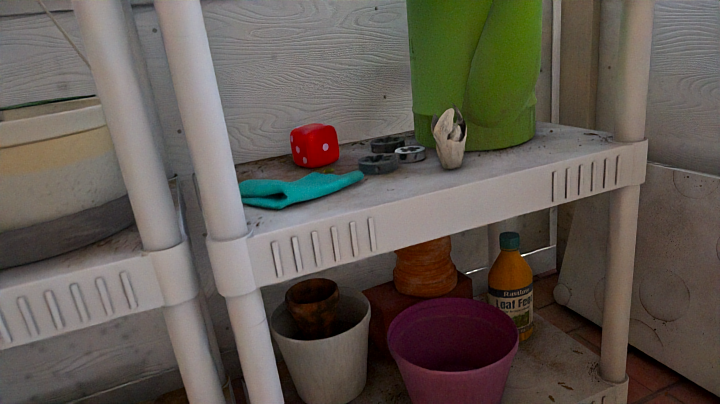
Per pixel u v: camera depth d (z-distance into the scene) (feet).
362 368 2.664
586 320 3.537
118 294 1.542
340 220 1.695
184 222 2.042
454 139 1.977
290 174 2.298
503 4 1.834
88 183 1.734
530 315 2.964
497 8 1.862
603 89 3.469
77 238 1.627
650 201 3.037
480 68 2.016
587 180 2.082
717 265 2.668
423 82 2.360
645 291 3.049
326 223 1.678
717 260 2.669
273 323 2.703
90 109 1.666
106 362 2.998
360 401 2.663
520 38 1.874
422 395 2.370
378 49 3.148
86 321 1.519
